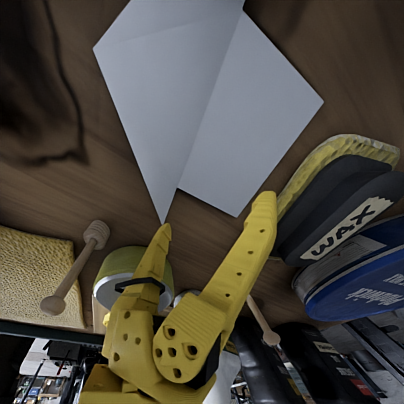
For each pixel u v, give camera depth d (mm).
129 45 67
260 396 212
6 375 1100
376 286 139
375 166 88
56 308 74
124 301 82
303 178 99
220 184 110
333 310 176
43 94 79
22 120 85
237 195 116
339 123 87
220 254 166
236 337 273
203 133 89
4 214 130
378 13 63
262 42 66
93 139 93
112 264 132
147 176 106
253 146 93
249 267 50
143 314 59
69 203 123
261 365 229
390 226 126
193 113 83
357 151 87
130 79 74
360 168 87
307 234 106
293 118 84
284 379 219
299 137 92
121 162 102
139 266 89
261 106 81
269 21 64
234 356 173
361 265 129
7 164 102
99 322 279
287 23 64
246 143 92
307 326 309
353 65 72
